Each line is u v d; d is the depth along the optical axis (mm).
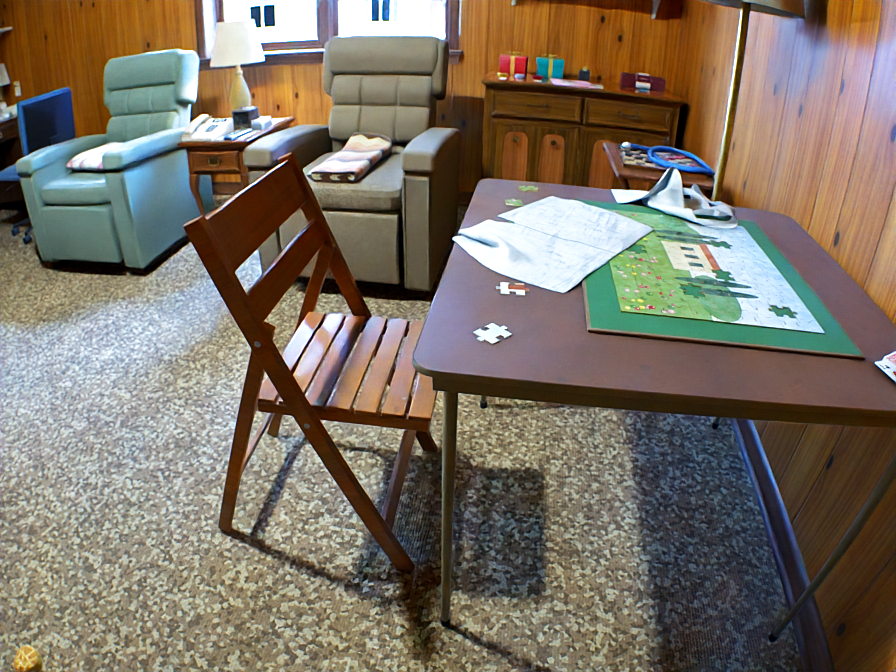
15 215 3368
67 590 1058
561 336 783
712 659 1009
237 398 1742
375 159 2263
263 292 980
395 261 2193
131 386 1758
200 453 1515
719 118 2052
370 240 2161
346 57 2442
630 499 1429
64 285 2397
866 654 779
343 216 2132
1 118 2905
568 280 929
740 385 690
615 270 957
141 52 3083
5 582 1030
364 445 1589
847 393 673
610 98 2513
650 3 2610
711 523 1345
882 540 832
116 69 2581
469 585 1201
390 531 1179
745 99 1758
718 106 2062
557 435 1649
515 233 1099
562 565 1250
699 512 1380
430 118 2540
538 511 1396
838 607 923
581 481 1488
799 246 1146
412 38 2400
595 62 2830
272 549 1254
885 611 764
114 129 2692
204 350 1967
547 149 2677
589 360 734
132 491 1361
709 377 705
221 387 1786
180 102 2693
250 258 2662
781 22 1409
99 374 1803
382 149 2348
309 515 1356
